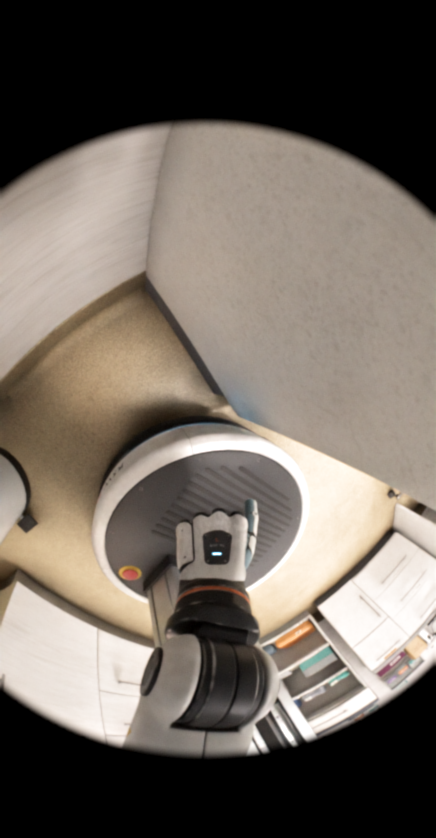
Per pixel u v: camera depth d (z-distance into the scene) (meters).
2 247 0.090
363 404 0.157
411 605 0.701
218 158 0.065
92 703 0.269
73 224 0.134
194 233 0.175
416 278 0.053
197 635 0.098
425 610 0.586
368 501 1.047
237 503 0.425
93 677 0.393
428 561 0.842
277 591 1.034
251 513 0.261
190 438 0.371
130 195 0.133
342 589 1.182
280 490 0.449
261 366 0.283
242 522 0.223
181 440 0.368
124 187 0.114
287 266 0.128
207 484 0.393
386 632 0.677
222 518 0.227
